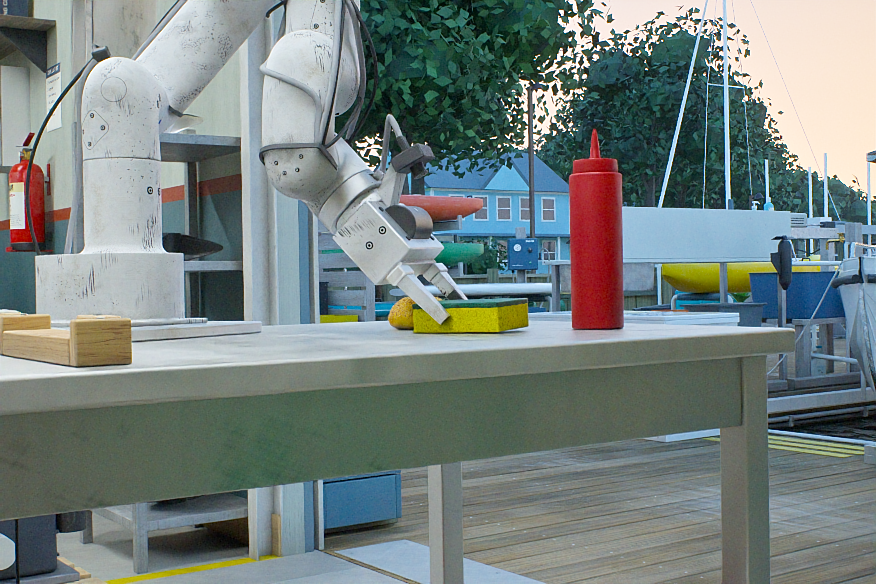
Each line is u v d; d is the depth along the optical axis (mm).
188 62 1342
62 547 3565
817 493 4212
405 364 900
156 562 3352
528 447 1000
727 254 7725
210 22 1341
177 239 3519
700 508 3983
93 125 1210
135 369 779
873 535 3525
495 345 960
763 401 1166
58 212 5095
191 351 955
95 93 1206
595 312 1202
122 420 797
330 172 1199
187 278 3829
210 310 3790
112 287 1185
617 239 1210
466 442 962
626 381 1065
